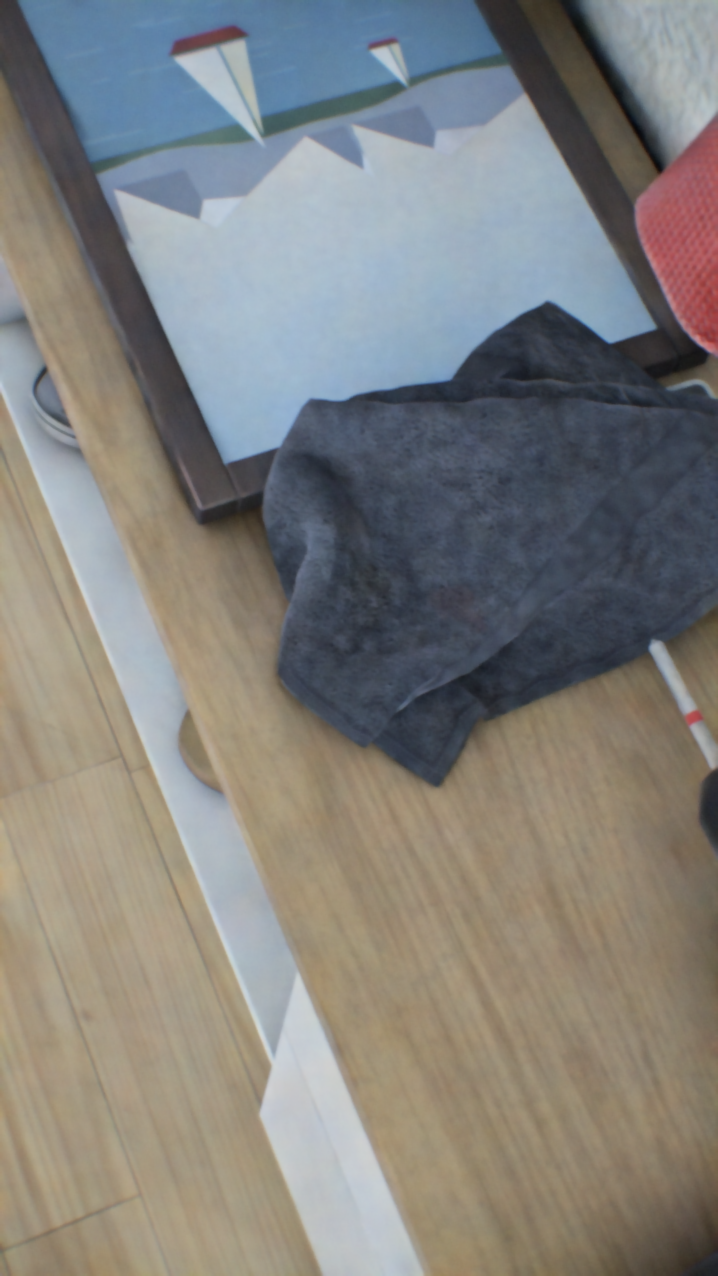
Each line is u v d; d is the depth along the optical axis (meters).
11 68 1.138
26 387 1.529
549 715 1.016
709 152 0.661
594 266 1.125
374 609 1.021
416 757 0.994
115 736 1.484
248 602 1.027
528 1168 0.916
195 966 1.414
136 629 1.450
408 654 1.005
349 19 1.186
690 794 1.005
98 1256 1.323
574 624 1.033
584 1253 0.902
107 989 1.401
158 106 1.144
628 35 1.188
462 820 0.986
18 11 1.156
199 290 1.092
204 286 1.093
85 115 1.136
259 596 1.029
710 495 1.028
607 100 1.195
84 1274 1.317
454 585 1.024
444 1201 0.906
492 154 1.153
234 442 1.052
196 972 1.412
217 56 1.164
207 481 1.034
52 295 1.096
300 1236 1.341
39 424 1.499
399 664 0.999
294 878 0.965
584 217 1.139
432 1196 0.906
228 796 0.993
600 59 1.230
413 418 1.015
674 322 1.107
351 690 0.995
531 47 1.183
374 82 1.167
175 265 1.097
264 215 1.118
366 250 1.114
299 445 1.026
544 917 0.969
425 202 1.133
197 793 1.400
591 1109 0.931
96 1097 1.368
